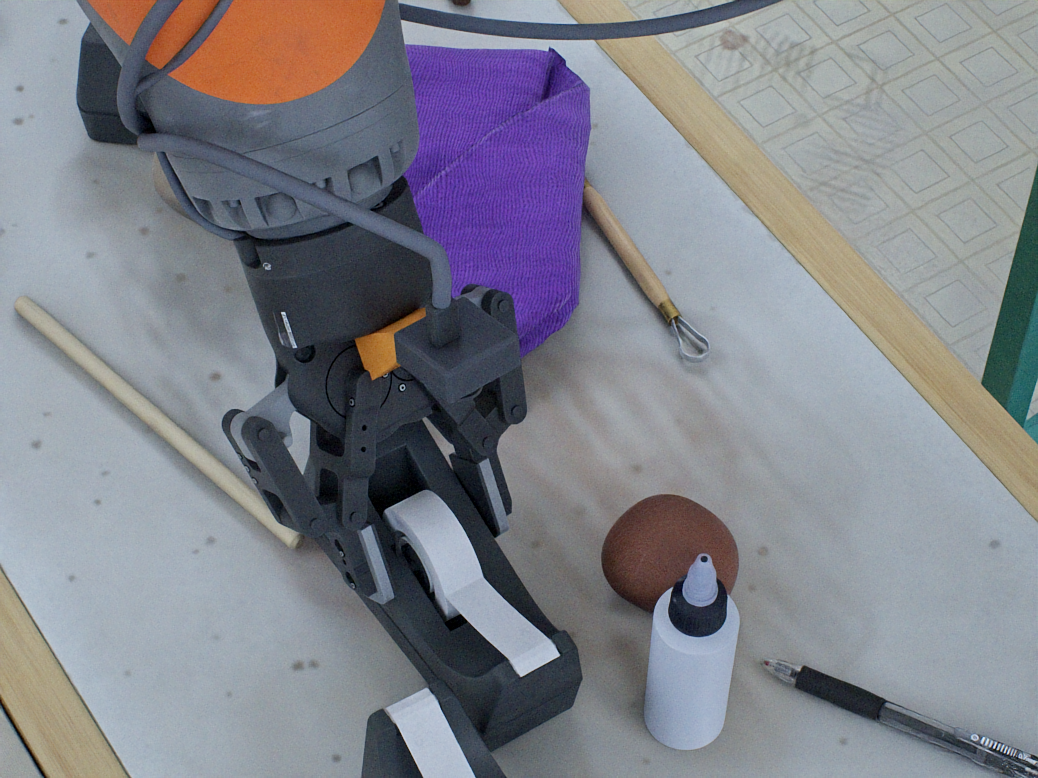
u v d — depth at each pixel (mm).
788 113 2417
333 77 944
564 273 1170
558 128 1210
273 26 924
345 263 985
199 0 914
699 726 1046
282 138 947
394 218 993
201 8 916
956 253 2311
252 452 1008
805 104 2424
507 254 1180
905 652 1093
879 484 1147
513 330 1065
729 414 1170
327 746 1061
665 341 1197
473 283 1175
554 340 1196
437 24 1069
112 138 1265
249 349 1190
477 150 1200
